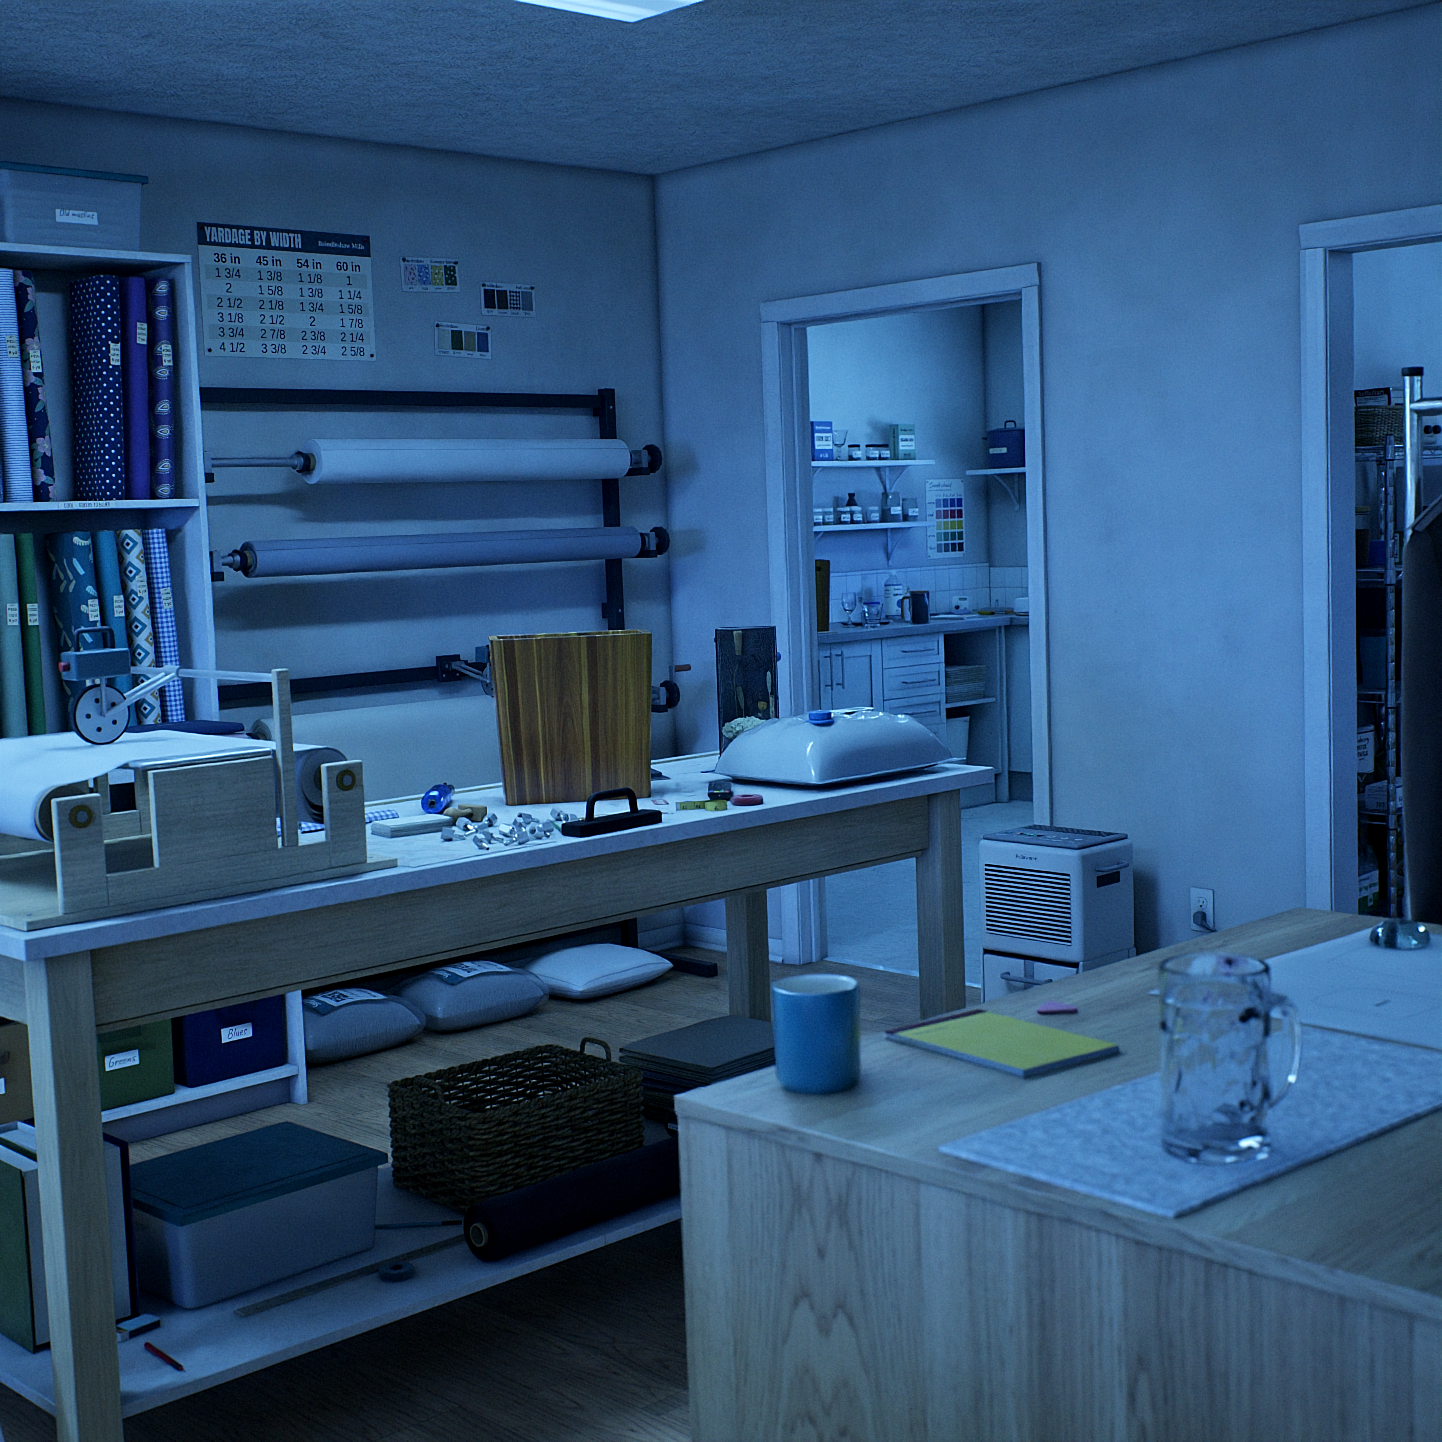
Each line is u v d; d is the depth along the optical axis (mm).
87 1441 2910
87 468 5153
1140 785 5507
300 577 5803
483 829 3512
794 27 4711
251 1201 3357
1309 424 5025
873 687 9191
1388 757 5836
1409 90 4776
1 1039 4606
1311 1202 1541
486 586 6263
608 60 4976
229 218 5597
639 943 6751
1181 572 5350
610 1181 3638
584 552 6190
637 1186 3674
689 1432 3204
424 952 3319
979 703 9937
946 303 5896
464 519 6194
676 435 6703
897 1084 1900
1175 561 5360
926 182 5845
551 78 5152
